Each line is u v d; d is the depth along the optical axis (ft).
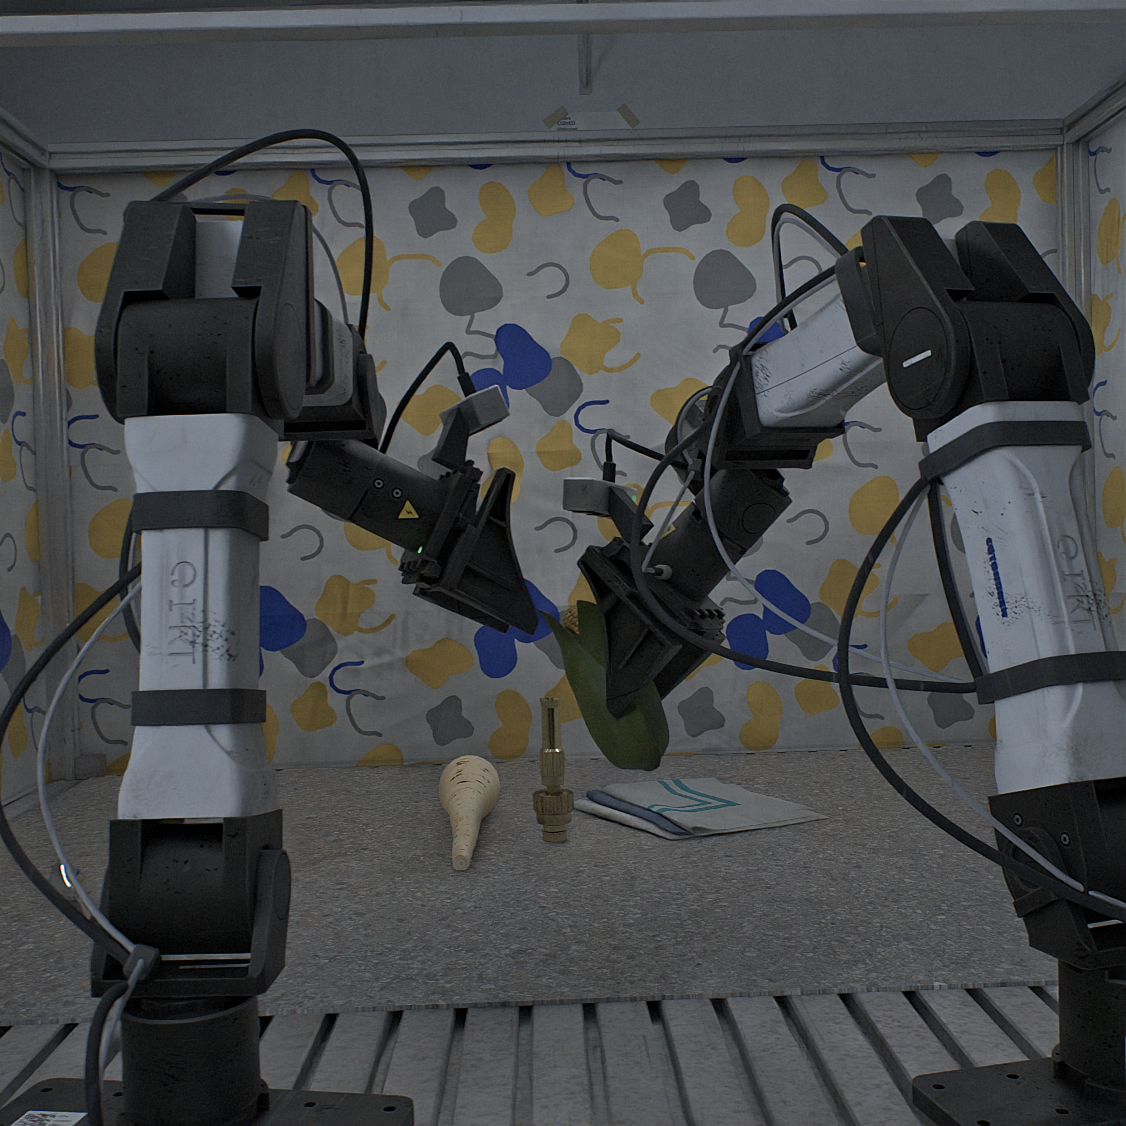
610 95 7.784
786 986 2.592
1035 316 2.262
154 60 7.738
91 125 7.743
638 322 5.219
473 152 5.090
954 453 2.240
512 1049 2.346
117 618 5.205
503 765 5.111
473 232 5.195
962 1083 2.070
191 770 2.020
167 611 2.052
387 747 5.243
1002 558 2.188
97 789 4.875
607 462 3.421
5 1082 2.272
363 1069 2.278
